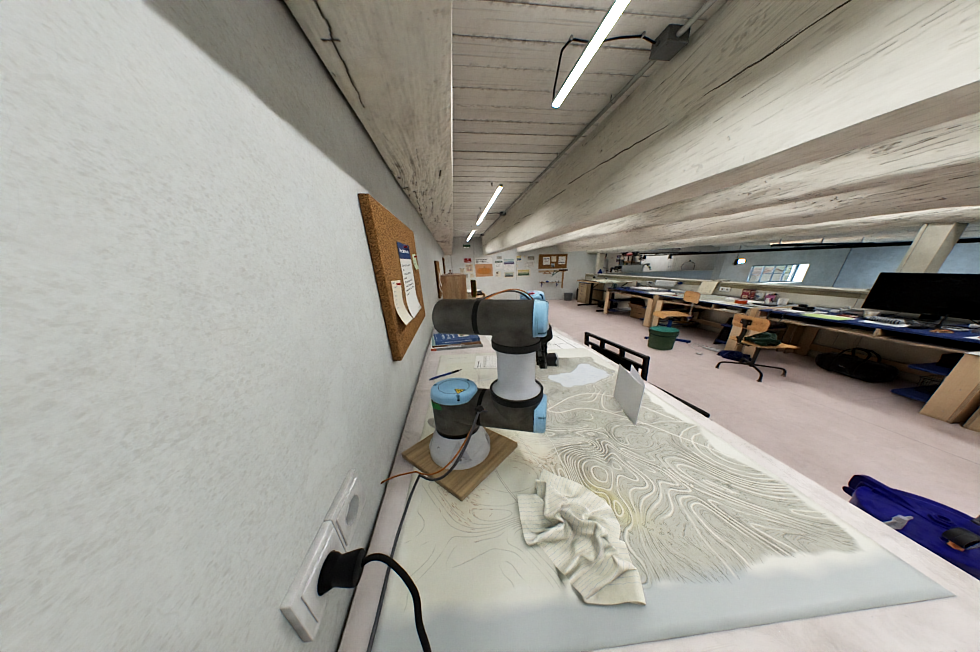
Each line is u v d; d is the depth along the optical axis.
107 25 0.136
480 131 1.466
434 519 0.412
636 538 0.376
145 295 0.142
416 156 0.676
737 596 0.309
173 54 0.169
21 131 0.105
